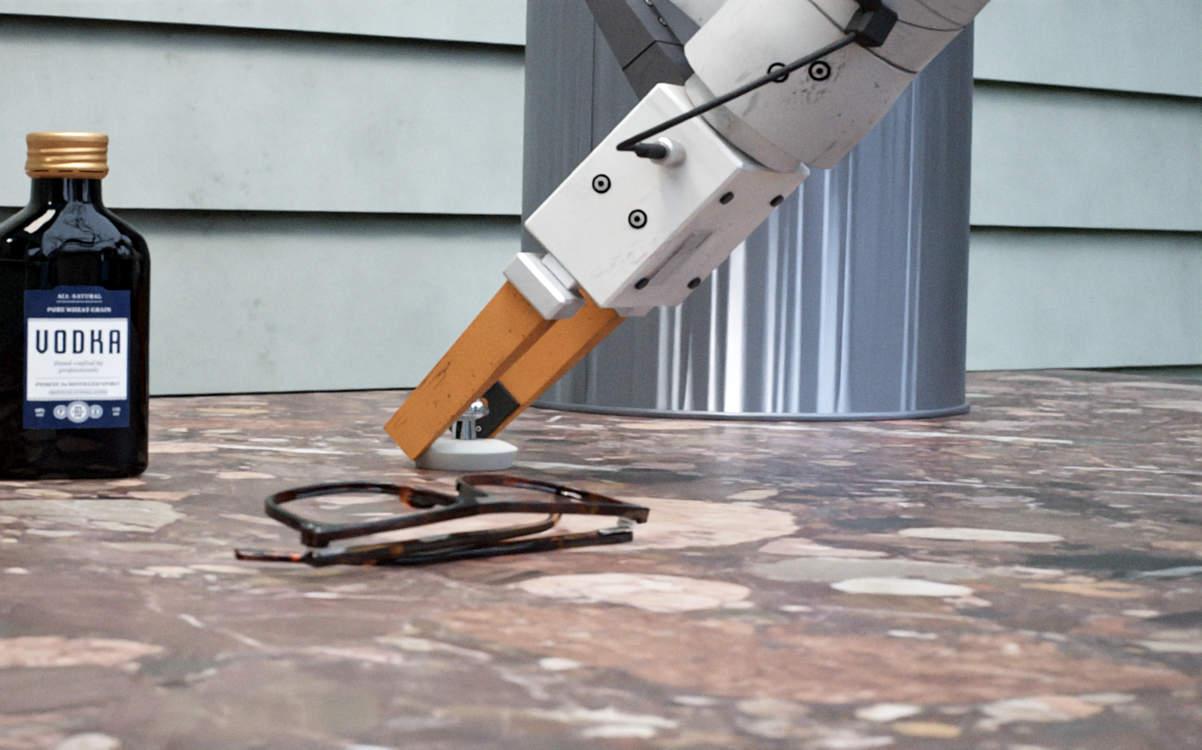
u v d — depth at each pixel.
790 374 1.356
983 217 2.116
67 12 1.603
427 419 1.055
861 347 1.366
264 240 1.717
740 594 0.724
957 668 0.607
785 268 1.352
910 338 1.384
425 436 1.057
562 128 1.399
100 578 0.727
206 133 1.677
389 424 1.066
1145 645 0.644
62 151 0.983
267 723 0.526
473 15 1.795
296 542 0.819
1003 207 2.131
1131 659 0.622
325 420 1.304
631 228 1.005
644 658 0.615
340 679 0.578
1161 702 0.565
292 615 0.669
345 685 0.571
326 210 1.730
